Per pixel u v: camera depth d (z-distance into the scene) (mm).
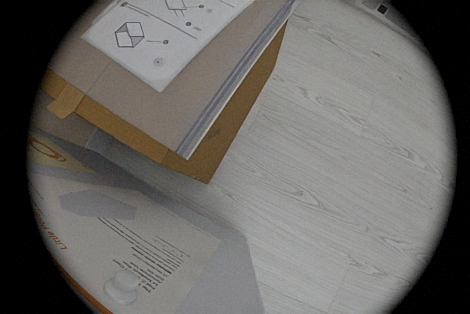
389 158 632
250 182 604
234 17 273
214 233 392
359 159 628
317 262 555
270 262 553
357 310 521
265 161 619
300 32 740
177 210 417
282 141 635
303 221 581
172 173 604
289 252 561
